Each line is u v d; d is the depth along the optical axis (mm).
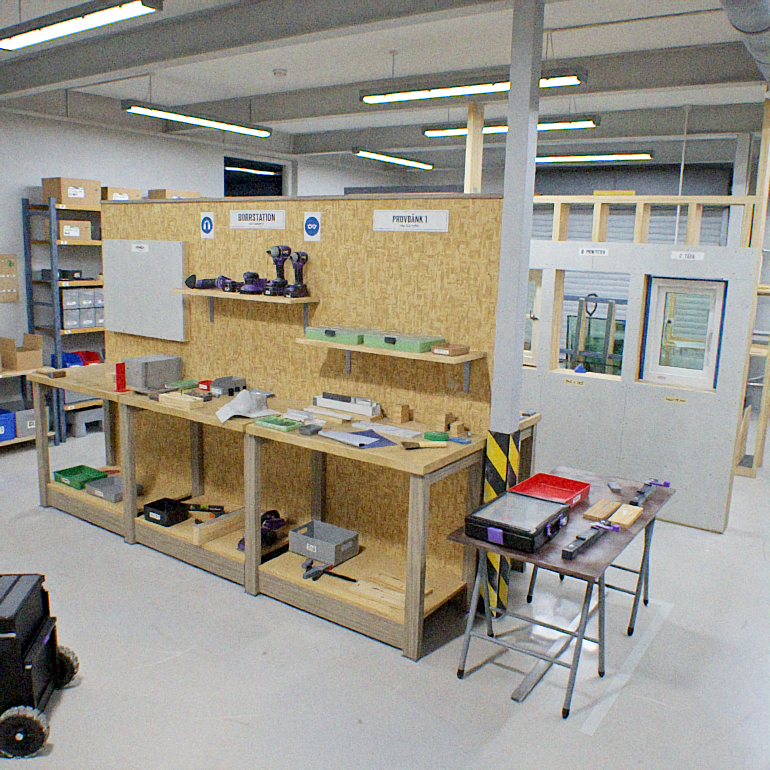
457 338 3357
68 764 2354
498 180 9808
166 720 2608
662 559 4150
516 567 3960
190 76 5611
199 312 4334
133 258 4534
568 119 5518
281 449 4098
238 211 4035
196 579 3730
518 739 2572
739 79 4205
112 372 4298
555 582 3829
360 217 3574
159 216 4427
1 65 5247
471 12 3137
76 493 4454
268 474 4185
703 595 3714
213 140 7573
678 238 8537
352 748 2501
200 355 4380
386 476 3700
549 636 3285
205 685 2832
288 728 2595
